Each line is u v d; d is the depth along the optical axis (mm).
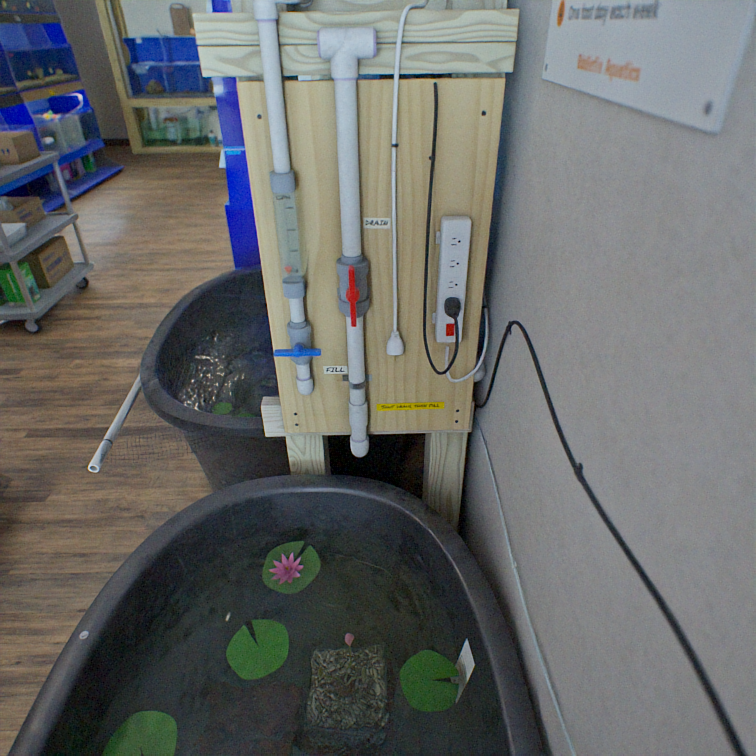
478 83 835
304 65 817
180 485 1958
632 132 518
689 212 428
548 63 735
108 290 3408
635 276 518
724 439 391
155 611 1093
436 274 1010
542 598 829
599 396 606
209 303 2197
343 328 1070
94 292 3385
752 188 357
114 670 977
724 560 393
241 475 1621
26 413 2333
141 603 1055
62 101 5815
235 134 2430
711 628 410
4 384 2525
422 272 1007
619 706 570
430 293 1031
